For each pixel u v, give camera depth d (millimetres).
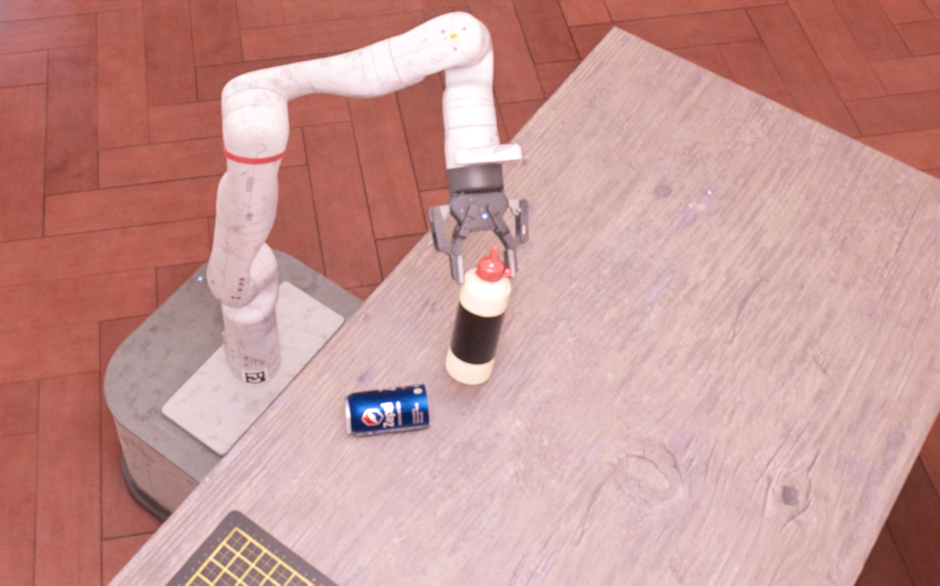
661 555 1684
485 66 1744
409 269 1998
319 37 3384
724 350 1903
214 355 2346
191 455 2218
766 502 1737
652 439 1800
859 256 2027
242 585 1645
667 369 1879
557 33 3407
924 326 1938
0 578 2369
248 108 1751
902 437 1808
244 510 1719
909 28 3440
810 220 2076
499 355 1892
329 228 2944
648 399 1844
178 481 2262
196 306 2432
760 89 3273
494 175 1688
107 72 3283
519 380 1863
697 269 2005
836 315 1949
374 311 1943
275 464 1766
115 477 2511
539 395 1847
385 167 3074
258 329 2184
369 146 3120
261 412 2267
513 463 1772
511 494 1740
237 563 1665
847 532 1709
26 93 3228
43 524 2443
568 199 2099
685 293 1973
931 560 2418
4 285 2822
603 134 2200
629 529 1708
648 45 2355
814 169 2152
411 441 1793
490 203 1706
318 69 1763
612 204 2093
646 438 1801
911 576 2396
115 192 3009
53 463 2530
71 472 2517
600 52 2340
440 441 1794
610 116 2230
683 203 2097
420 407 1768
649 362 1887
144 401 2290
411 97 3237
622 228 2059
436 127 3167
